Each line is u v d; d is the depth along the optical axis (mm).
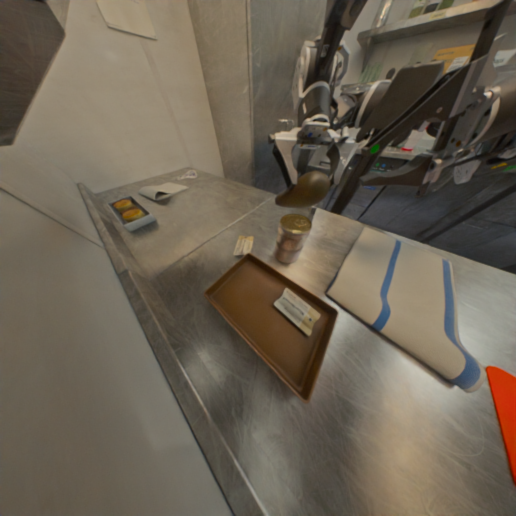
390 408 155
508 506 113
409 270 281
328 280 276
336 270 293
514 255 1049
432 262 293
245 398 164
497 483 120
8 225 129
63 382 76
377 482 123
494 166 197
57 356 83
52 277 125
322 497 119
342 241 357
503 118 115
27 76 202
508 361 180
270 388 169
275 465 131
